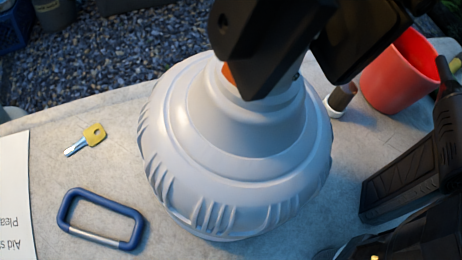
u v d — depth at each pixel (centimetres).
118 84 116.8
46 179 21.0
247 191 11.7
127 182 22.8
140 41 133.6
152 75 122.7
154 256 19.7
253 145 11.6
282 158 12.2
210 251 20.8
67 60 119.4
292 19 5.2
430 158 16.1
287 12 5.2
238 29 5.8
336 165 27.2
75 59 121.5
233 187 11.7
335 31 8.4
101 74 118.5
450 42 52.6
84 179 22.0
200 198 11.8
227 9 6.0
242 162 11.8
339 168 27.1
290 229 22.9
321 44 9.1
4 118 59.1
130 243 19.2
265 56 6.3
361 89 33.5
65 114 25.1
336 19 8.2
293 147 12.5
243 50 6.4
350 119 30.9
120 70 122.4
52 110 25.0
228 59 6.6
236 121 10.8
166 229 21.2
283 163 12.2
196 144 12.0
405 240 9.9
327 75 9.2
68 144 23.4
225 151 11.8
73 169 22.2
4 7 95.1
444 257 7.0
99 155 23.6
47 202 19.9
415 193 17.0
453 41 53.7
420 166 17.1
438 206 8.7
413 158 18.5
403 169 19.5
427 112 34.7
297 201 12.6
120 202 21.7
